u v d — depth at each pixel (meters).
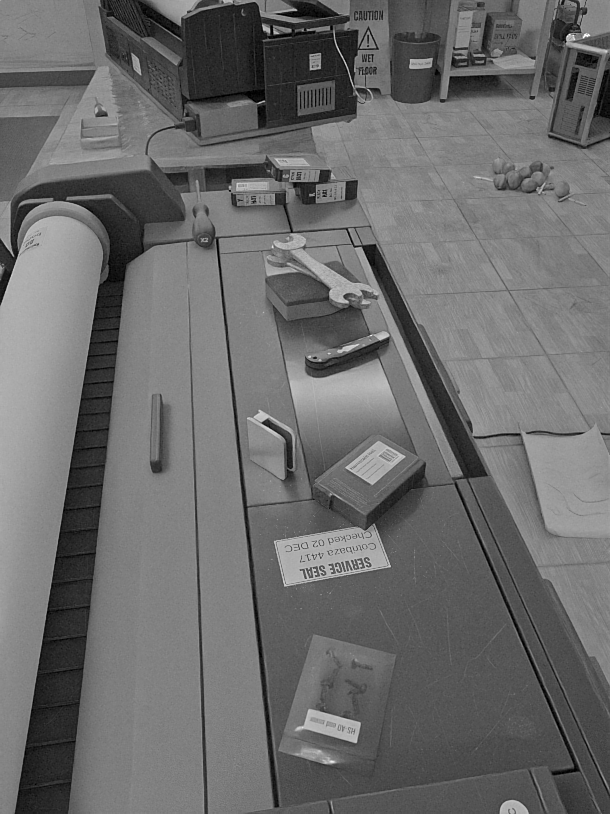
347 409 0.693
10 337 0.695
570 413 2.003
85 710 0.487
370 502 0.569
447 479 0.618
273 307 0.841
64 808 0.473
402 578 0.537
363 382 0.726
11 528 0.520
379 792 0.395
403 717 0.454
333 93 1.685
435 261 2.698
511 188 3.225
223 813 0.412
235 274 0.900
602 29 4.596
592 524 1.687
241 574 0.542
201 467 0.634
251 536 0.570
